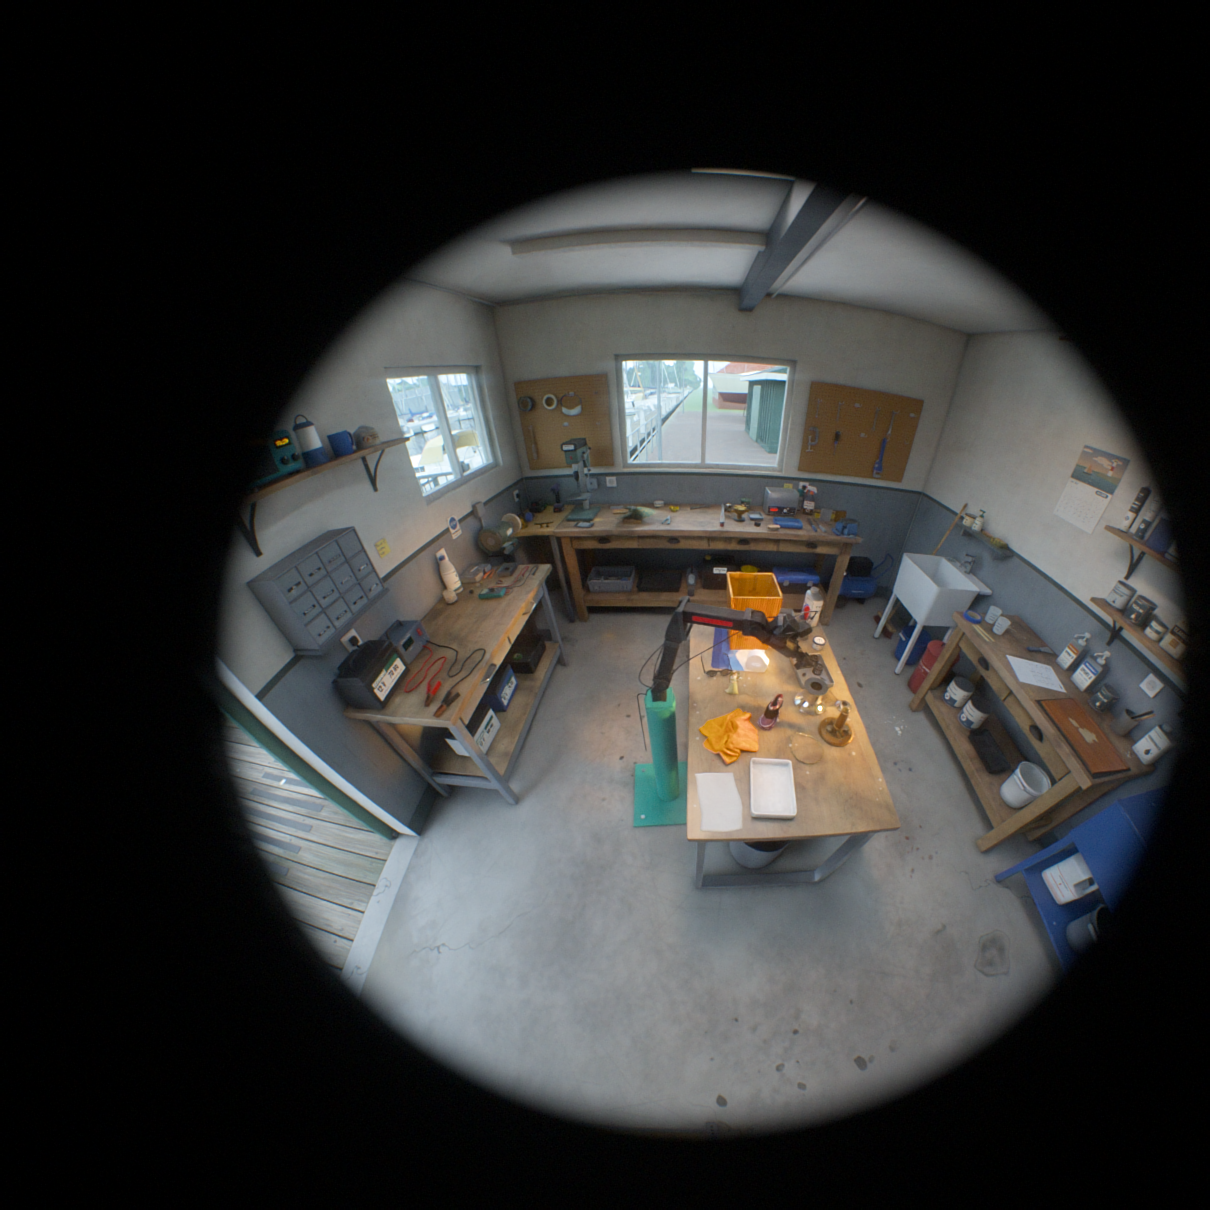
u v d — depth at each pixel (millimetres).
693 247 1221
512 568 2043
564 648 2815
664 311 1987
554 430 2498
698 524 2584
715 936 1360
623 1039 1034
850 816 1027
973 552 2294
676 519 2658
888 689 2556
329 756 1096
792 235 822
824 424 2502
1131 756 1076
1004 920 1309
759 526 2597
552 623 2373
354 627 1245
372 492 1270
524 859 1568
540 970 1202
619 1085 906
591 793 1877
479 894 1410
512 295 1737
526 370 2192
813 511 2947
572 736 2164
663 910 1440
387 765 1418
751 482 2858
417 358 1354
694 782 1116
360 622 1278
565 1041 1007
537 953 1253
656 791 1893
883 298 1658
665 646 1133
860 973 1220
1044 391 1478
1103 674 1298
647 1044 1027
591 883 1512
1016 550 1892
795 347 2147
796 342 2123
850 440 2577
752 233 1039
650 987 1192
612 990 1173
